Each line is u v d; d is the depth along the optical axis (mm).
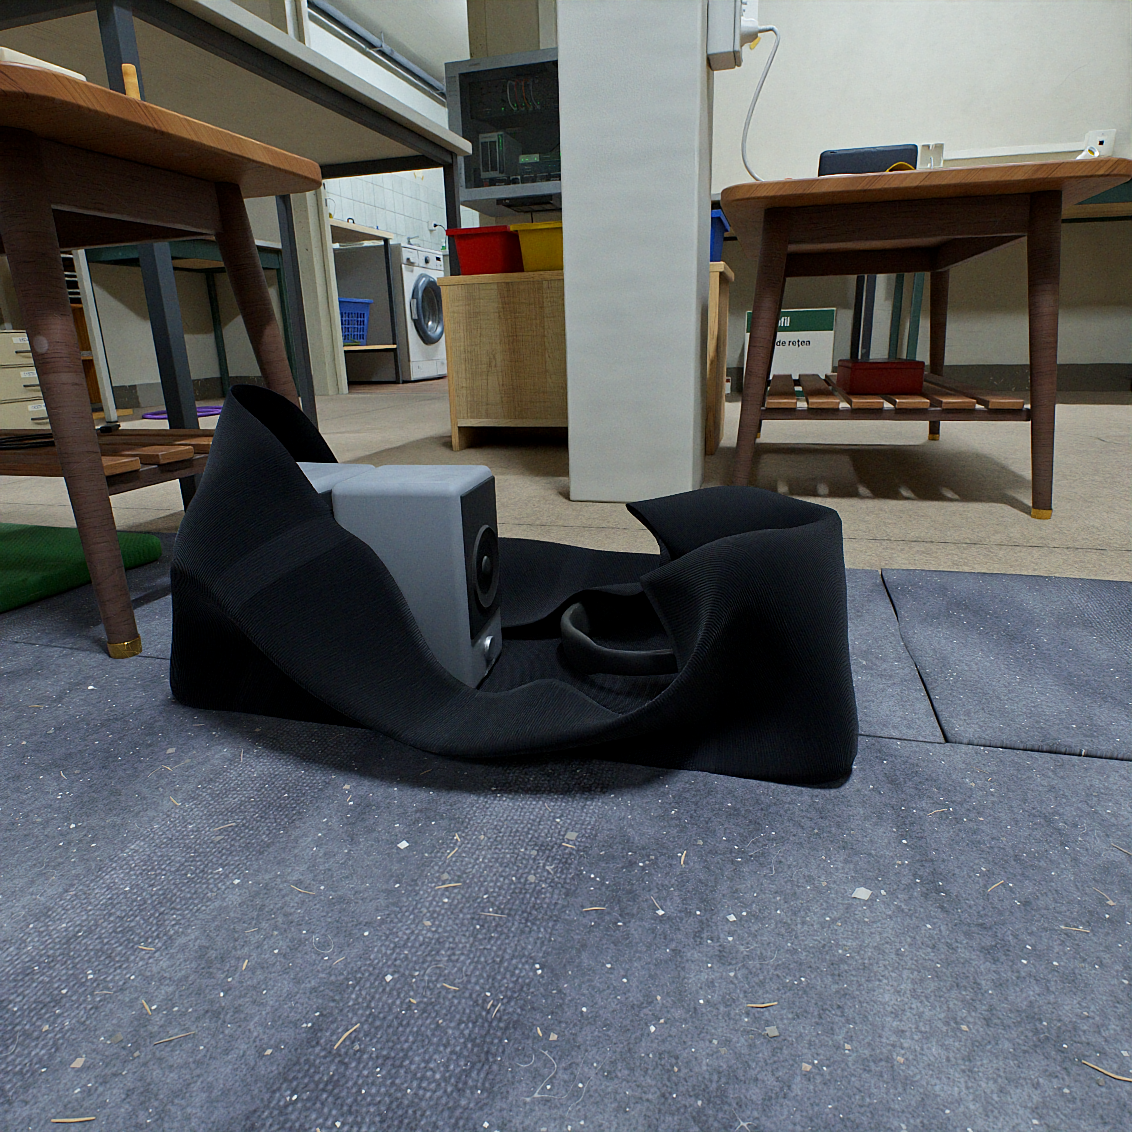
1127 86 2643
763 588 423
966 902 337
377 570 509
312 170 783
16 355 2449
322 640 462
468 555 511
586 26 999
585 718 445
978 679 545
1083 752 452
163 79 1290
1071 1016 278
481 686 561
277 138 1692
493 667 593
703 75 1011
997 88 2750
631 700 533
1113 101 2667
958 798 412
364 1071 266
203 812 419
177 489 1421
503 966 310
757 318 1074
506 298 1658
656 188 1036
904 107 2848
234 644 538
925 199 995
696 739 474
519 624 644
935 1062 263
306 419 596
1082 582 741
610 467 1174
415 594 520
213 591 467
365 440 2050
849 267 1658
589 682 563
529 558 771
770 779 432
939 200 990
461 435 1806
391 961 314
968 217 987
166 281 1023
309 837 395
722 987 297
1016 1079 255
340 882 362
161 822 411
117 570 624
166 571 877
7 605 749
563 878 360
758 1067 264
